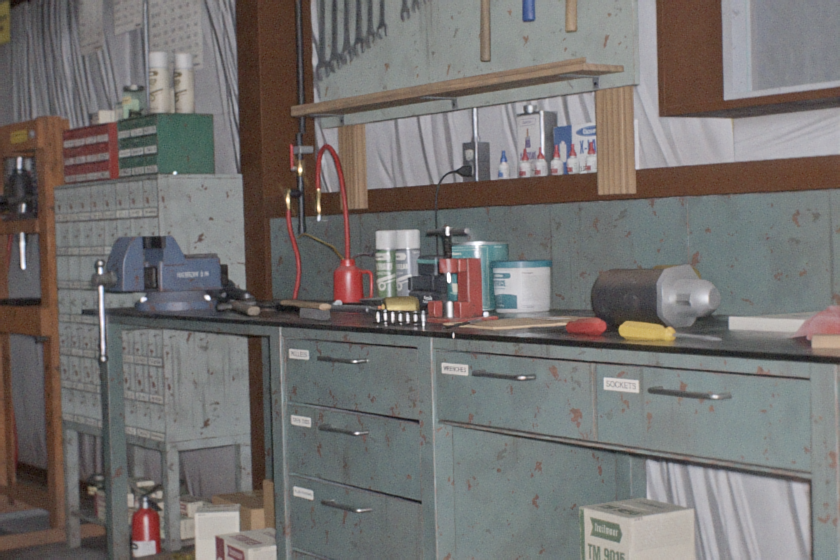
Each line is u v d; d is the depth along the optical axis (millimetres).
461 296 3210
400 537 3103
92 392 5139
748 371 2299
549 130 3748
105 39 6146
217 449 5474
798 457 2229
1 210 5796
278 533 3505
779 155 3300
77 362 5284
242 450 4824
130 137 4892
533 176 3771
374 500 3178
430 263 3750
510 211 3694
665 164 3589
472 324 2995
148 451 5968
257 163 4736
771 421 2269
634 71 3247
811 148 3225
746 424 2310
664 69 3257
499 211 3729
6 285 6004
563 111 3854
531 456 3189
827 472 2175
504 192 3723
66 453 5347
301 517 3431
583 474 3274
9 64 7058
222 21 5311
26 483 6849
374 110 4080
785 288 2988
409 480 3068
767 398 2274
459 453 3079
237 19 4806
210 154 4813
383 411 3136
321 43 4227
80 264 5289
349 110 4065
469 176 3944
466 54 3733
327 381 3315
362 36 4114
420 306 3784
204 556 3934
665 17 3258
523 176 3726
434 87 3652
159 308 4082
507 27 3596
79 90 6376
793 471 2247
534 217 3619
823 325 2296
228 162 5343
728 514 3421
